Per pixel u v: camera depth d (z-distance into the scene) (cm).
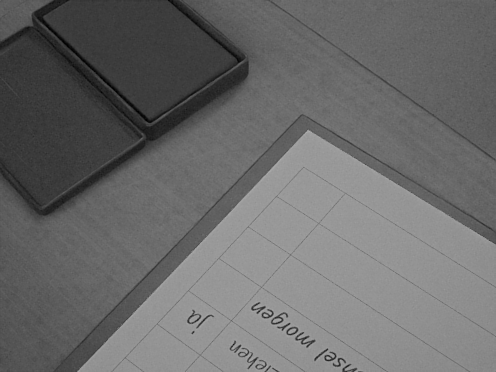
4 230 60.6
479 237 59.4
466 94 160.2
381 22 168.5
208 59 65.7
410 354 55.4
